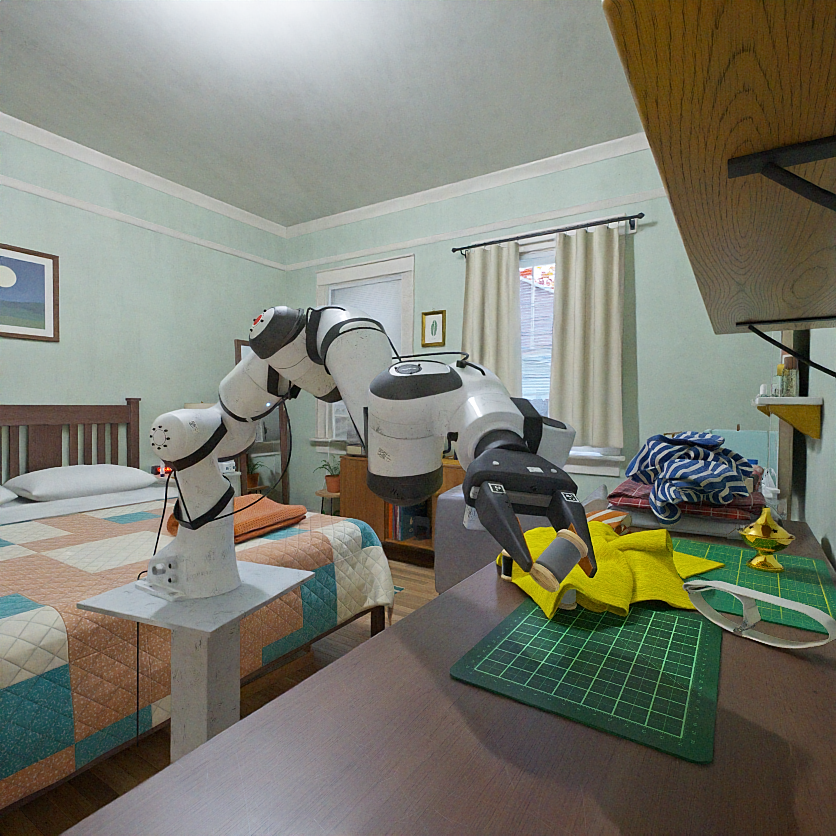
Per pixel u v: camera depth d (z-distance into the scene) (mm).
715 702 442
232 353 4123
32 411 2921
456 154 3162
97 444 3234
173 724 1077
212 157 3239
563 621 602
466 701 442
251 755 373
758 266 560
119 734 1315
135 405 3398
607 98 2582
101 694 1282
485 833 307
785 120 277
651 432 2944
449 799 333
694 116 273
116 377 3364
